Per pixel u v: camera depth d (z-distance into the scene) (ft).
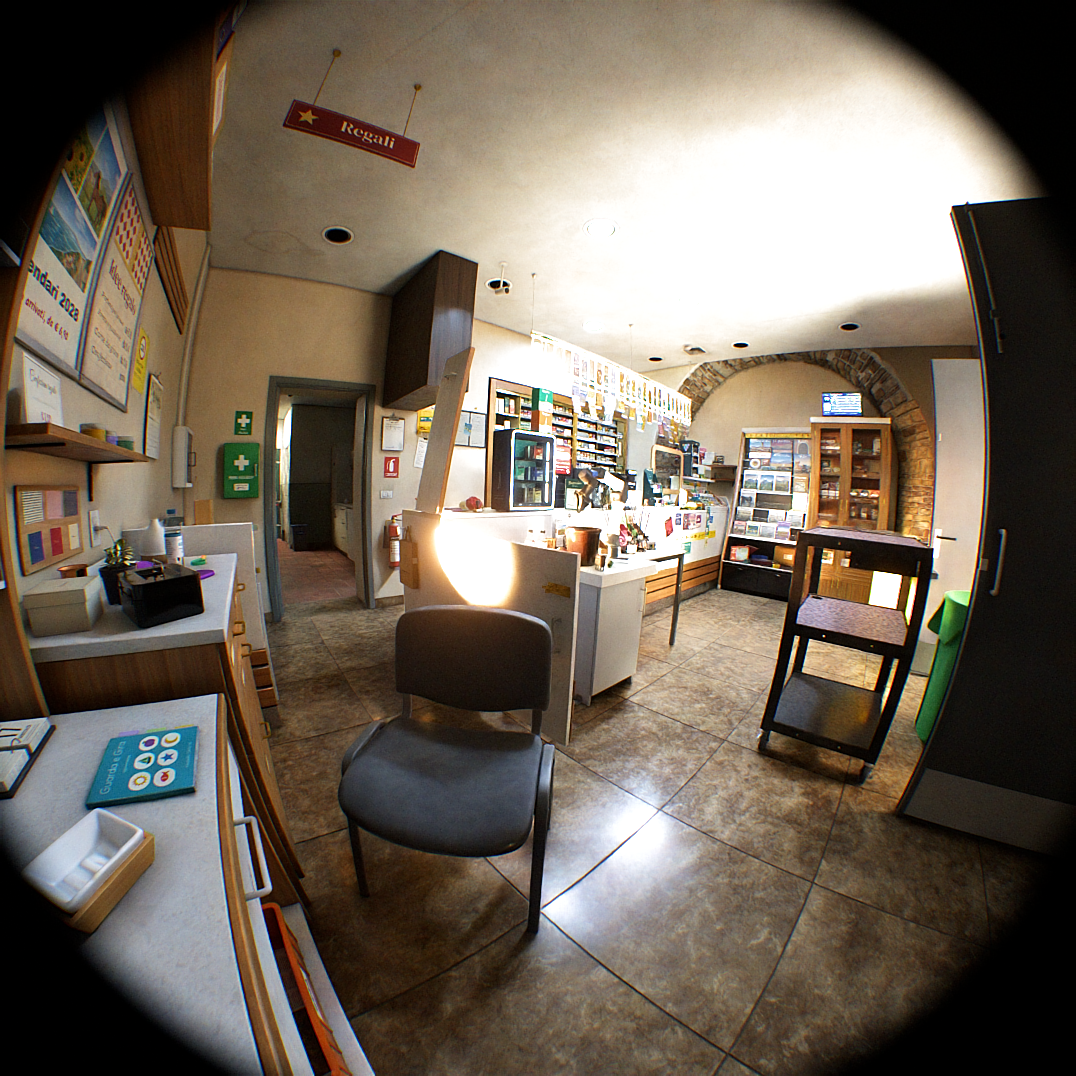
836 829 3.006
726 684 7.150
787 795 3.799
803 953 1.692
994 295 1.863
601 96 3.399
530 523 8.049
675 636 10.021
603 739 5.540
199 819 0.903
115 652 1.402
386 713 5.909
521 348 14.109
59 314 1.326
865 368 10.561
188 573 2.006
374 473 11.050
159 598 1.746
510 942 2.216
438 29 2.200
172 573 2.011
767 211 5.369
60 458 1.740
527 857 3.256
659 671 7.935
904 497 10.147
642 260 8.264
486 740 3.259
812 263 6.656
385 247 7.604
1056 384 1.569
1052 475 1.744
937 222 3.654
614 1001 1.633
